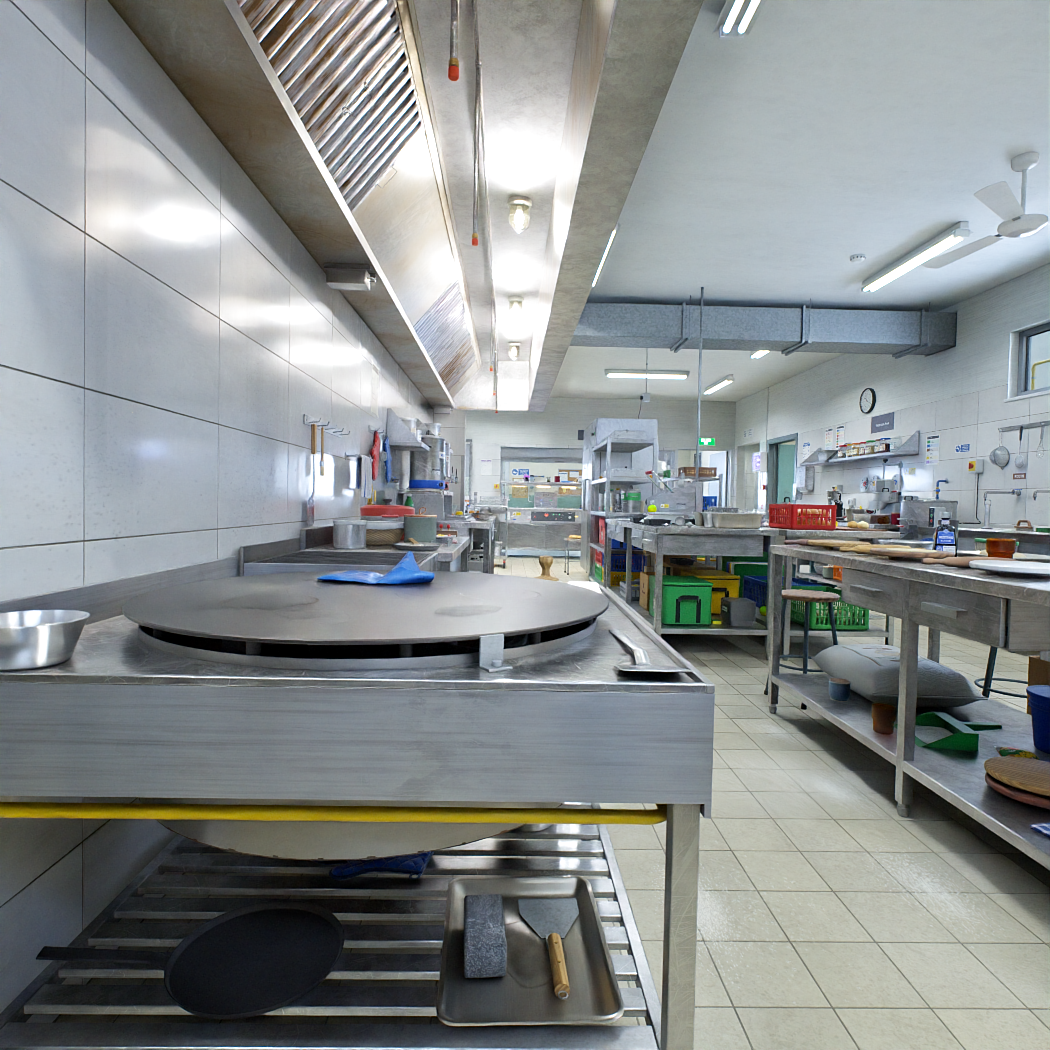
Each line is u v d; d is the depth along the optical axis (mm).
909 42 2824
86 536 1309
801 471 9343
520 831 1671
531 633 1104
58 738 869
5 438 1094
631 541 5374
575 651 1120
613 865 1522
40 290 1168
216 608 1178
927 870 1842
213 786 875
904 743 2144
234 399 1999
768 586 4335
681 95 3222
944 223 4590
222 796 875
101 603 1302
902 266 5185
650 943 1510
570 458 12642
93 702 869
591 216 2299
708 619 4437
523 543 11961
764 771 2511
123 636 1163
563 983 1105
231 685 872
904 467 7133
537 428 12433
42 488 1183
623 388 11352
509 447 12517
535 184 3194
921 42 2823
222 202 1889
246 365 2085
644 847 1934
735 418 12501
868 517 6712
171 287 1617
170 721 871
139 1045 997
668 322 6300
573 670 992
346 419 3375
